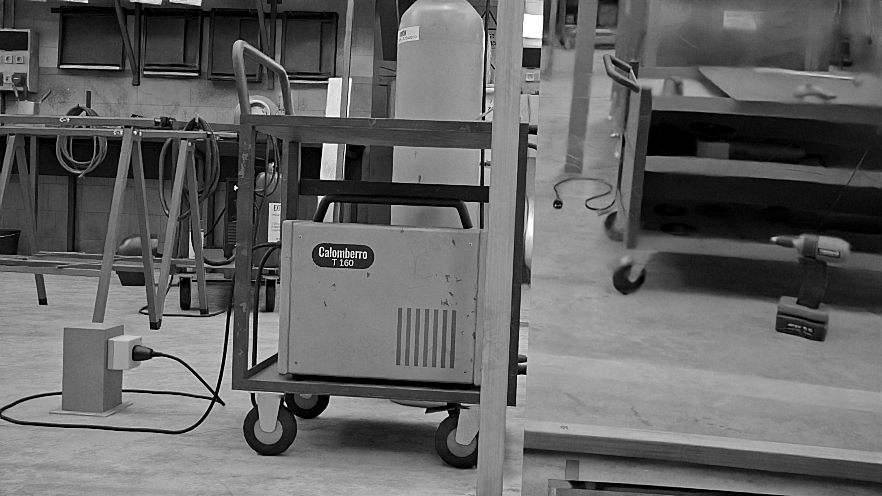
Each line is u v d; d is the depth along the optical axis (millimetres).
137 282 5053
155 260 3827
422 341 1767
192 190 3694
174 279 5616
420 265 1761
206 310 3856
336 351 1782
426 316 1763
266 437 1730
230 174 6261
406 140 1885
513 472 1694
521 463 1759
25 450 1706
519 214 1646
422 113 2193
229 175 6262
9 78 6252
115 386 2071
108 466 1625
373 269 1769
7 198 6425
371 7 6150
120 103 6327
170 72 6229
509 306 1295
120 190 3069
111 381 2048
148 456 1700
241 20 6164
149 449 1748
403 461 1738
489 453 1306
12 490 1471
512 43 1279
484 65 2372
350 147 6108
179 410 2086
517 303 1653
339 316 1779
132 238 5047
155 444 1786
